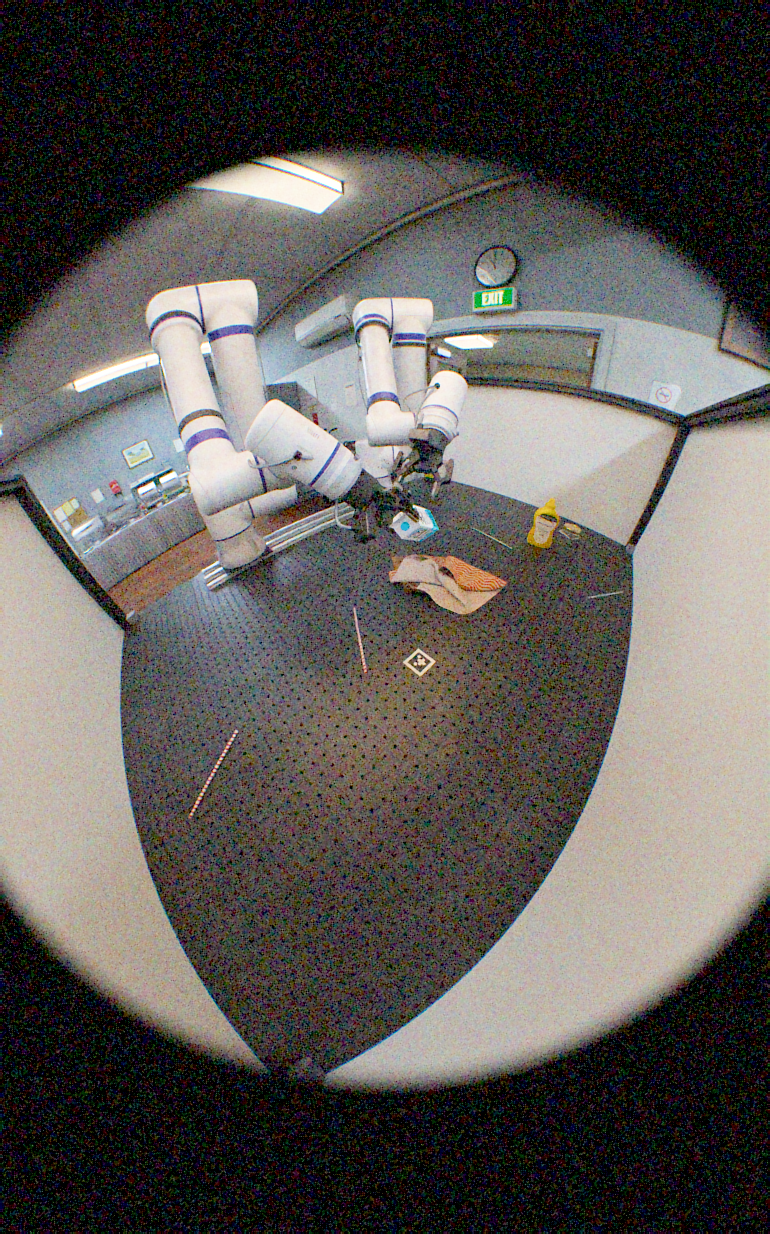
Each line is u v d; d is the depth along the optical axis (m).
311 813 0.299
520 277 0.576
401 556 0.736
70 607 0.356
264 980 0.101
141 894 0.134
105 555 2.436
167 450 3.569
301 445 0.303
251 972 0.106
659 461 0.510
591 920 0.087
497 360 3.262
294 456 0.303
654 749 0.193
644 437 0.507
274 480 0.404
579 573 0.670
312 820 0.291
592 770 0.292
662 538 0.471
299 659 0.508
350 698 0.441
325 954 0.144
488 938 0.149
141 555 2.955
